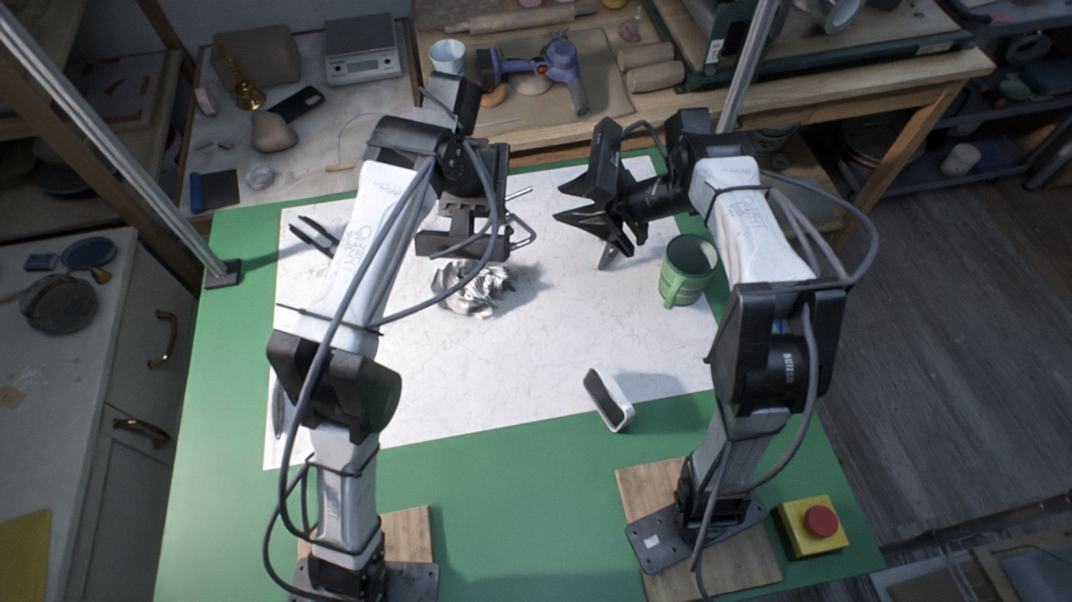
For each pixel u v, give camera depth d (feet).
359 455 1.858
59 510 2.989
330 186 4.482
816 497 2.586
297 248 3.605
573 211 2.454
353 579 2.113
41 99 3.384
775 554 2.625
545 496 2.779
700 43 4.705
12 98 3.241
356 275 1.496
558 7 4.997
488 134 4.381
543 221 3.687
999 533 4.909
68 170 4.260
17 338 3.542
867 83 4.627
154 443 3.834
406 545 2.631
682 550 2.570
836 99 4.803
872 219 7.455
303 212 3.762
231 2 5.270
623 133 2.255
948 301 6.778
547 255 3.543
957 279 6.940
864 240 7.276
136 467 3.663
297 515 2.752
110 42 5.345
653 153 4.000
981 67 4.709
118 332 3.694
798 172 7.032
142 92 4.905
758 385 1.658
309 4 5.431
